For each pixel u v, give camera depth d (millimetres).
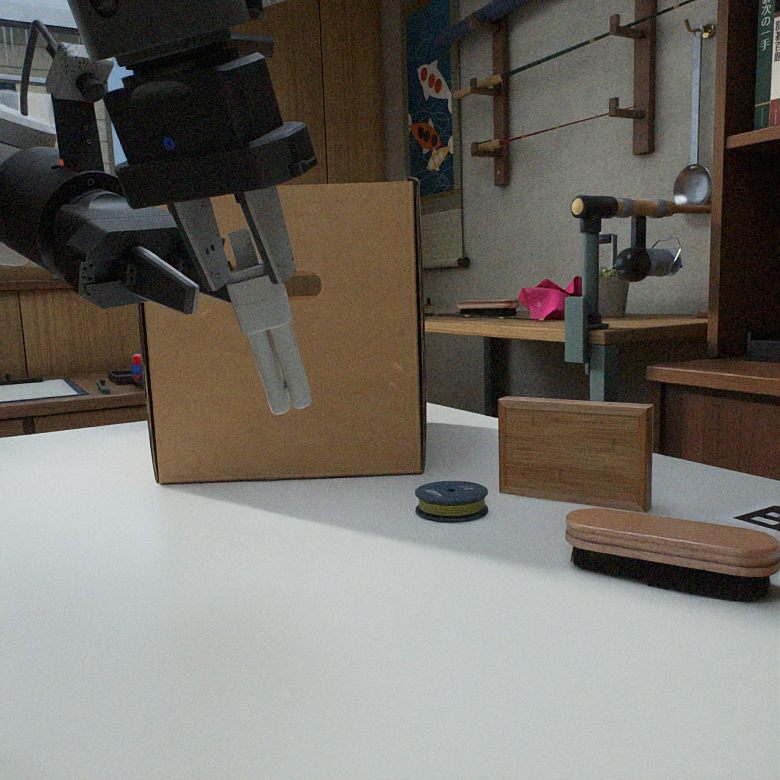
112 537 678
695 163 1417
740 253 1153
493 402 2058
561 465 731
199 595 541
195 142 396
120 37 358
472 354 2194
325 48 2382
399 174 2455
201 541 658
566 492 732
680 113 1477
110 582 572
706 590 508
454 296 2245
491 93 1915
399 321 830
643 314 1550
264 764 347
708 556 505
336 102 2421
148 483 865
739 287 1162
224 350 831
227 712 390
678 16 1458
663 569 524
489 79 1877
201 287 531
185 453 848
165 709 395
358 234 815
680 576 516
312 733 369
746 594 497
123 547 650
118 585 566
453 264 2191
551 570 563
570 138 1750
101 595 548
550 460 737
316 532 670
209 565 600
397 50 2386
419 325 868
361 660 439
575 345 1168
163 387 836
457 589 535
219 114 383
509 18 1895
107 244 483
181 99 386
